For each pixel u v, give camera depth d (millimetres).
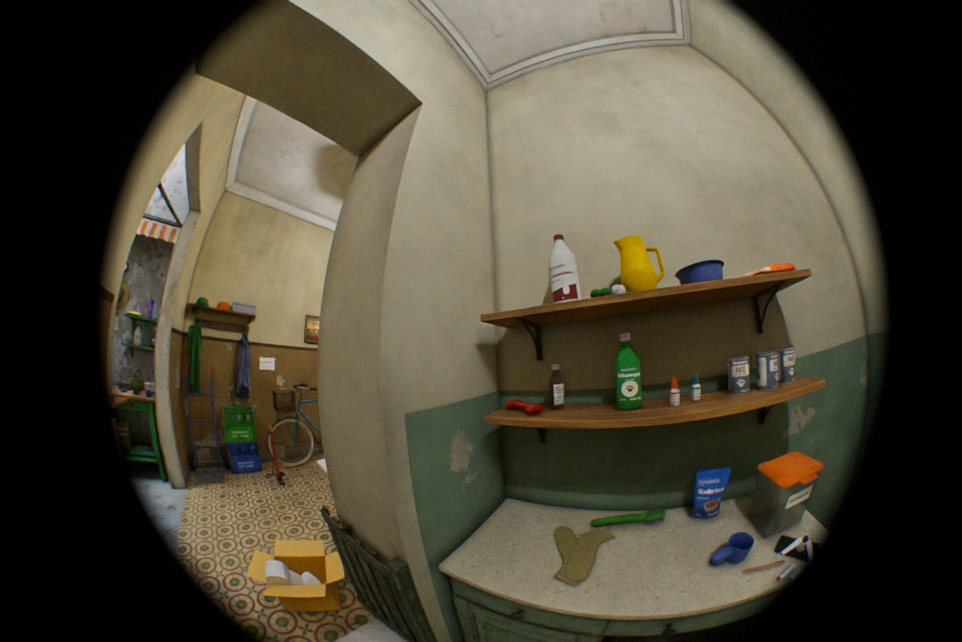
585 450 698
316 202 2382
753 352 443
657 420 433
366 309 500
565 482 706
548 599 267
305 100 423
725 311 519
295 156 1524
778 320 390
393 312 494
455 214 764
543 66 1034
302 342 2467
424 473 486
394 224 512
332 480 556
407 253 548
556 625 223
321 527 978
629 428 638
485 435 760
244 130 833
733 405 334
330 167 1882
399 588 304
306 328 2535
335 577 464
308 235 2591
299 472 1674
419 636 250
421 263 592
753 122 356
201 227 977
